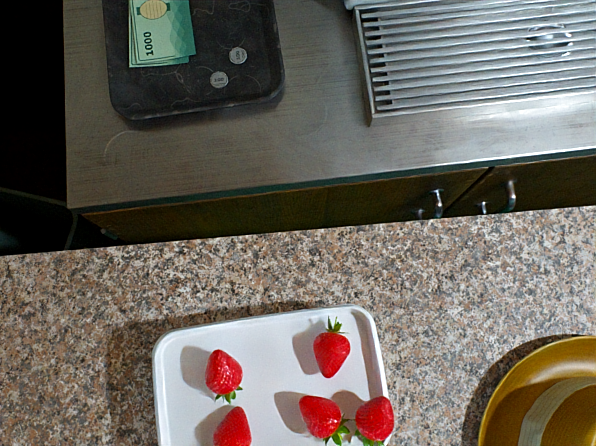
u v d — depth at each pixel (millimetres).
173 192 662
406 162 667
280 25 713
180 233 855
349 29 710
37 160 1587
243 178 665
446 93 658
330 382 532
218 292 622
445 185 759
